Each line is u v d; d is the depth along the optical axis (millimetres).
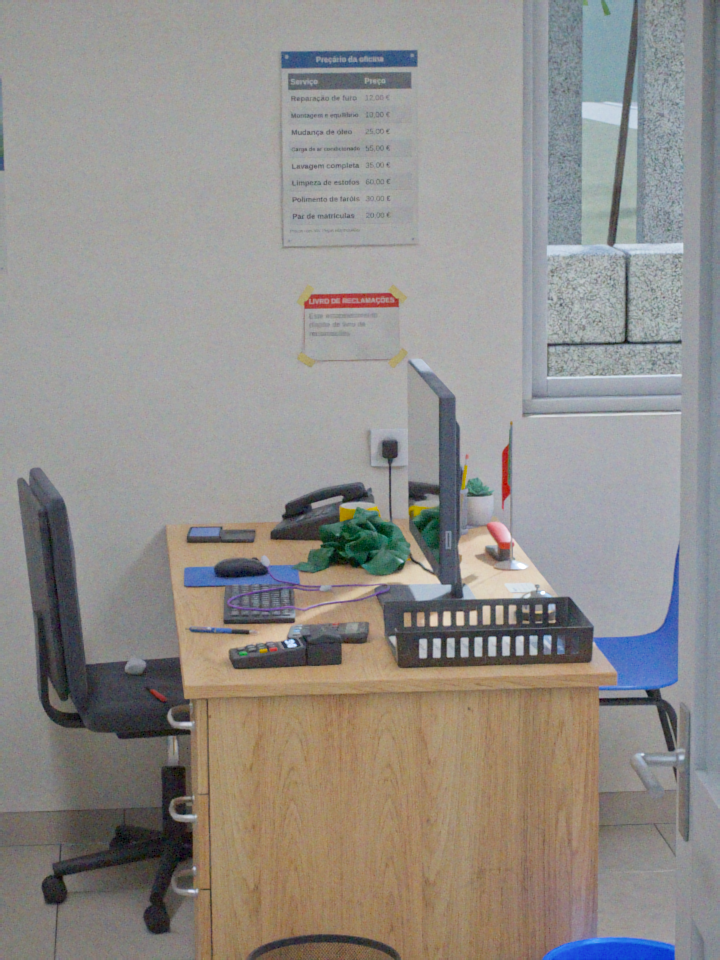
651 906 5758
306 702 4682
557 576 6218
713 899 2924
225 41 5950
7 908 5786
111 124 5960
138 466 6093
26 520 5761
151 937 5596
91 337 6035
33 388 6044
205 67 5956
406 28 5978
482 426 6144
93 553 6118
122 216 5996
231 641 4966
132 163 5978
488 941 4783
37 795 6202
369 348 6089
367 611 5203
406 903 4758
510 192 6059
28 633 6137
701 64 2903
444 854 4749
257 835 4714
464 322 6100
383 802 4724
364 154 6010
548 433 6159
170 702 5627
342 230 6034
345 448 6126
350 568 5607
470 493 6043
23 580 6115
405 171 6024
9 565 6107
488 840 4751
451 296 6088
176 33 5938
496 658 4759
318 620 5130
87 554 6117
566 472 6178
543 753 4733
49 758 6190
